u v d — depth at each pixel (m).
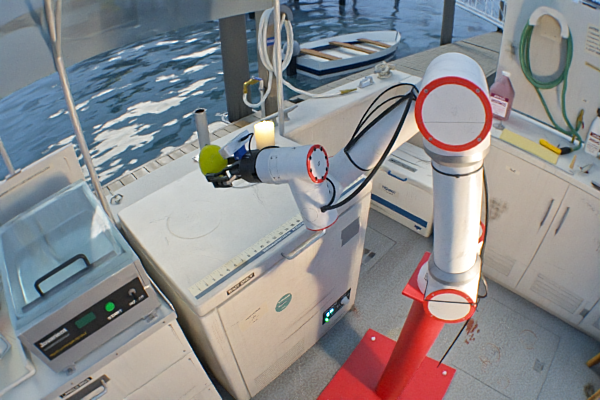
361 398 1.398
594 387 1.187
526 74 1.494
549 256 1.513
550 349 1.458
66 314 0.581
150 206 1.195
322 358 1.590
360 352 1.595
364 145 0.742
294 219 1.133
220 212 1.167
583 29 1.214
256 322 1.123
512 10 1.474
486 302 1.779
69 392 0.623
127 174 3.142
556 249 1.466
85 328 0.630
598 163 1.375
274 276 1.079
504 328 1.624
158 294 0.825
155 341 0.796
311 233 1.131
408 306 1.810
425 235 2.219
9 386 0.533
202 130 1.449
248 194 1.241
